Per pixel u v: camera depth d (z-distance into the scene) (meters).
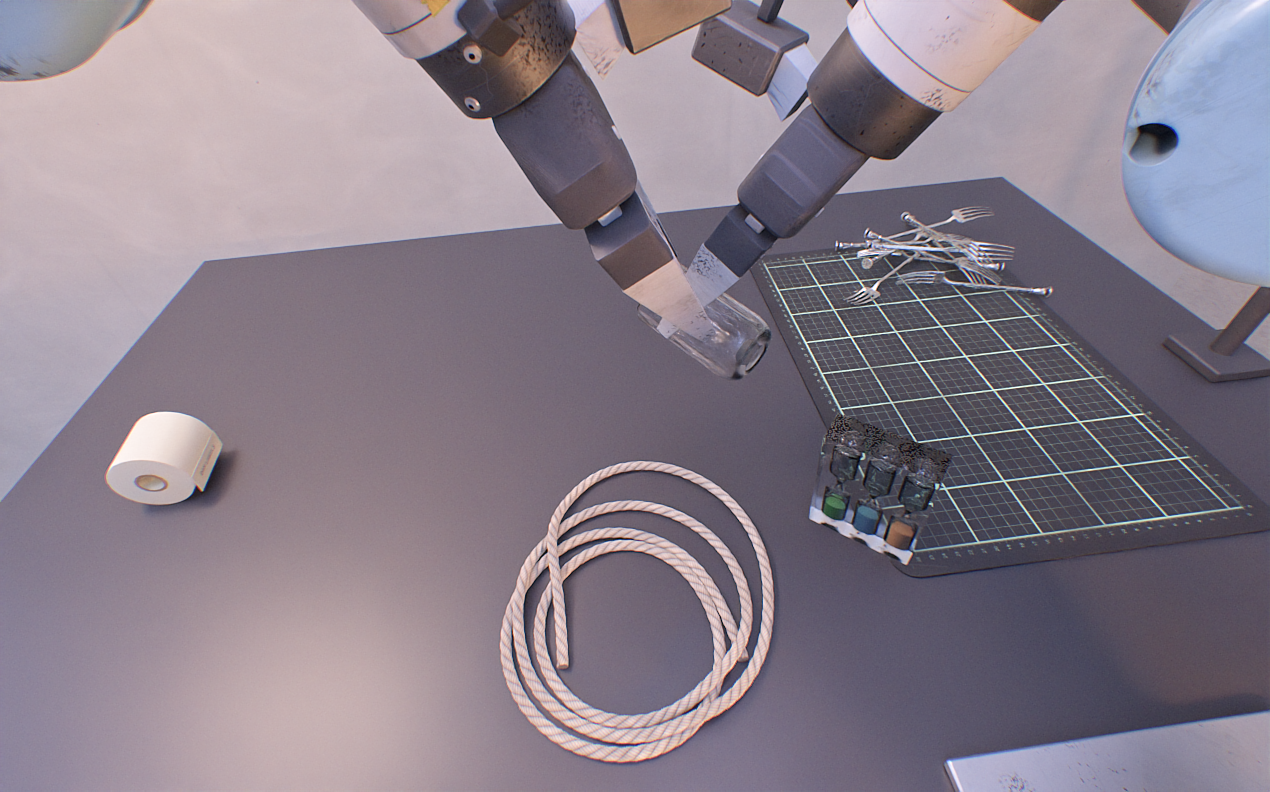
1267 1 0.094
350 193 0.856
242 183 0.827
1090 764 0.319
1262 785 0.308
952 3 0.208
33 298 0.905
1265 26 0.095
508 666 0.377
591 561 0.437
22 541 0.480
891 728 0.345
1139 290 0.645
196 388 0.613
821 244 0.755
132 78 0.724
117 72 0.718
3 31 0.085
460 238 0.823
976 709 0.350
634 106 0.823
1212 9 0.104
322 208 0.866
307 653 0.398
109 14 0.088
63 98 0.729
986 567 0.413
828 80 0.252
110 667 0.399
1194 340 0.562
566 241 0.799
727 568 0.427
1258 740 0.323
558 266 0.752
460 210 0.896
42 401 1.041
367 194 0.861
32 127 0.747
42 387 1.020
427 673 0.384
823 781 0.328
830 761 0.334
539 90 0.210
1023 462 0.479
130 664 0.399
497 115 0.214
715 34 0.268
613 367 0.599
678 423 0.536
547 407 0.562
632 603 0.411
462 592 0.425
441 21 0.181
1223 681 0.353
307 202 0.857
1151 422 0.502
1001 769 0.320
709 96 0.827
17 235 0.837
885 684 0.363
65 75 0.713
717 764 0.337
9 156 0.766
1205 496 0.446
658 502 0.473
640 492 0.481
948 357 0.578
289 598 0.429
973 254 0.637
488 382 0.593
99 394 0.614
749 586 0.415
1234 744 0.322
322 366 0.628
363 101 0.775
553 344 0.633
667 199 0.927
